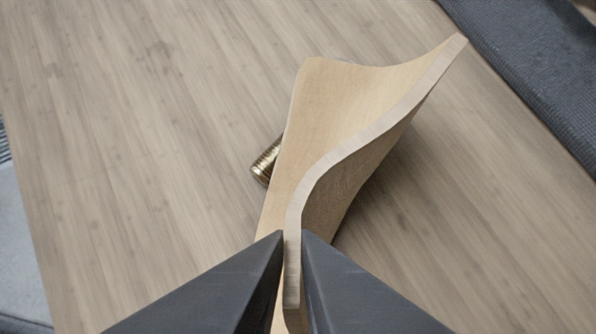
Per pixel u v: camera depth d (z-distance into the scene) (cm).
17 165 17.6
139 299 15.0
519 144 17.1
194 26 20.6
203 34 20.3
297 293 10.5
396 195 16.4
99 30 20.7
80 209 16.6
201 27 20.5
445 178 16.6
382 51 19.5
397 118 12.1
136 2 21.4
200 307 7.1
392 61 19.2
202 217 16.3
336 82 15.9
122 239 16.0
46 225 16.4
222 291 7.7
